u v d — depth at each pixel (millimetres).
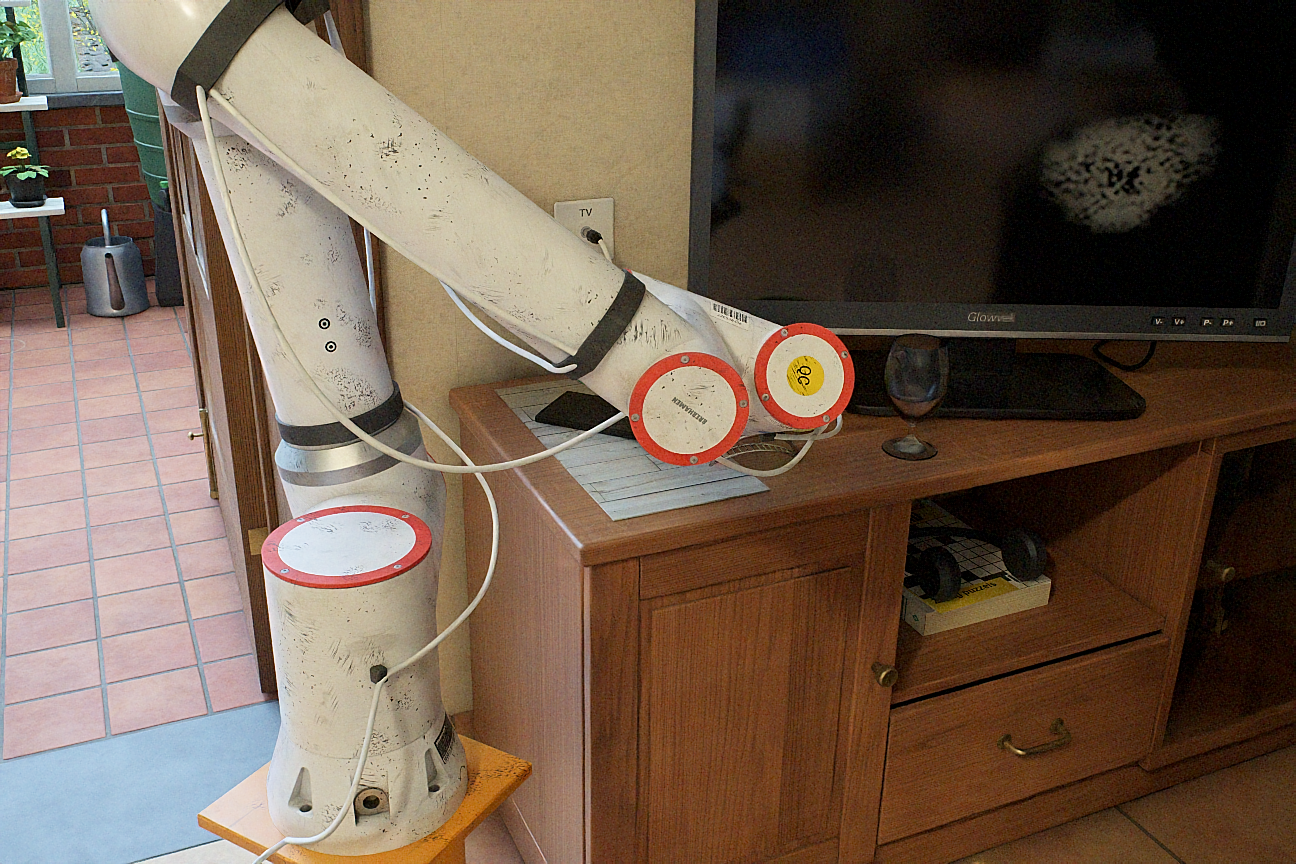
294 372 932
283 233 890
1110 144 1473
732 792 1443
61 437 2973
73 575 2382
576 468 1376
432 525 985
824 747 1479
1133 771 1799
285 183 879
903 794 1569
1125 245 1520
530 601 1445
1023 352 1755
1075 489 1812
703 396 821
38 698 2024
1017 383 1598
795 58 1440
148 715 1984
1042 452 1440
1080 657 1634
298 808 905
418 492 995
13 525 2563
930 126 1468
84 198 4038
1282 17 1417
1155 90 1449
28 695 2029
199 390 2580
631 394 819
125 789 1821
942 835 1672
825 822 1528
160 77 733
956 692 1558
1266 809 1816
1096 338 1566
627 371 816
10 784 1828
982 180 1492
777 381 933
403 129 755
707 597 1329
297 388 938
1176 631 1676
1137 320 1557
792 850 1526
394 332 1566
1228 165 1482
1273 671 1963
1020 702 1598
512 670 1563
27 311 3842
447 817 933
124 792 1815
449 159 768
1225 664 1979
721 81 1451
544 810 1525
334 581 834
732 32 1429
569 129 1564
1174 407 1573
